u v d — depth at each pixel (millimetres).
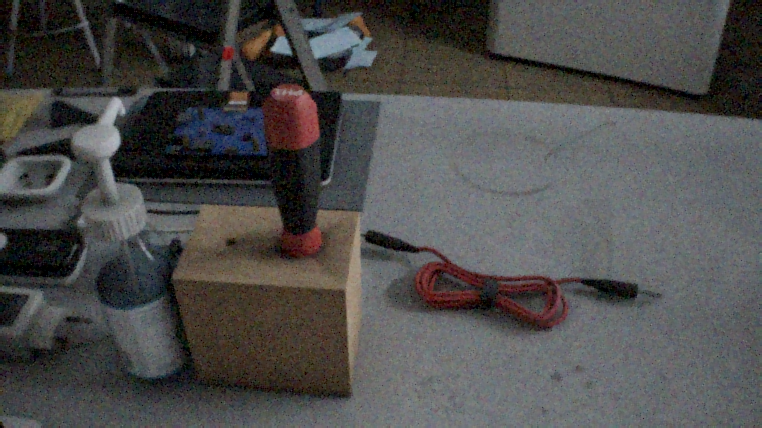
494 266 518
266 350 405
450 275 510
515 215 563
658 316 478
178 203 572
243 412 417
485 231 548
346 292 373
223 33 1409
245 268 381
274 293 375
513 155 628
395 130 657
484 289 482
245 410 418
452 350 456
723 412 413
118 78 2299
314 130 344
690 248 533
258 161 582
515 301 490
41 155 628
